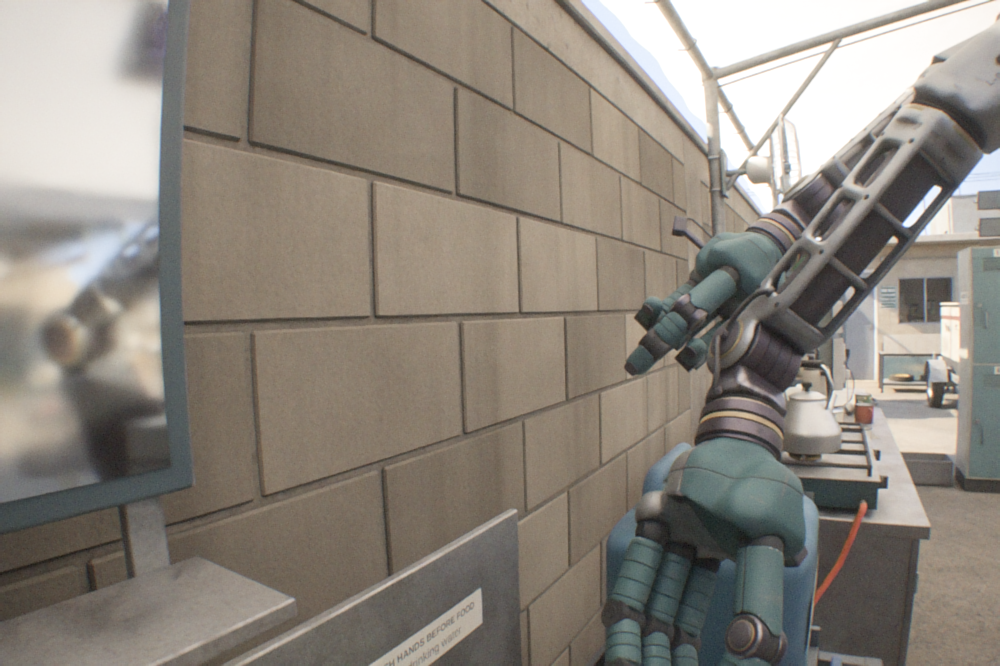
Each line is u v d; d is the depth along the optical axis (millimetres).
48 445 265
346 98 730
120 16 291
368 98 765
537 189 1188
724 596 660
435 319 905
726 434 514
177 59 326
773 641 387
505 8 1081
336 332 722
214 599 291
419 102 860
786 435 1420
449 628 587
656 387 1915
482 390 1007
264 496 625
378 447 785
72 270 277
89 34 276
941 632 2088
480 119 1004
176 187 332
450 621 589
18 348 253
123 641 240
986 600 2273
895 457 1736
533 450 1169
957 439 4062
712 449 498
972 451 3707
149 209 316
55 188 268
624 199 1655
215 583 310
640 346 701
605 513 1512
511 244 1096
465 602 613
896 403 7536
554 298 1250
